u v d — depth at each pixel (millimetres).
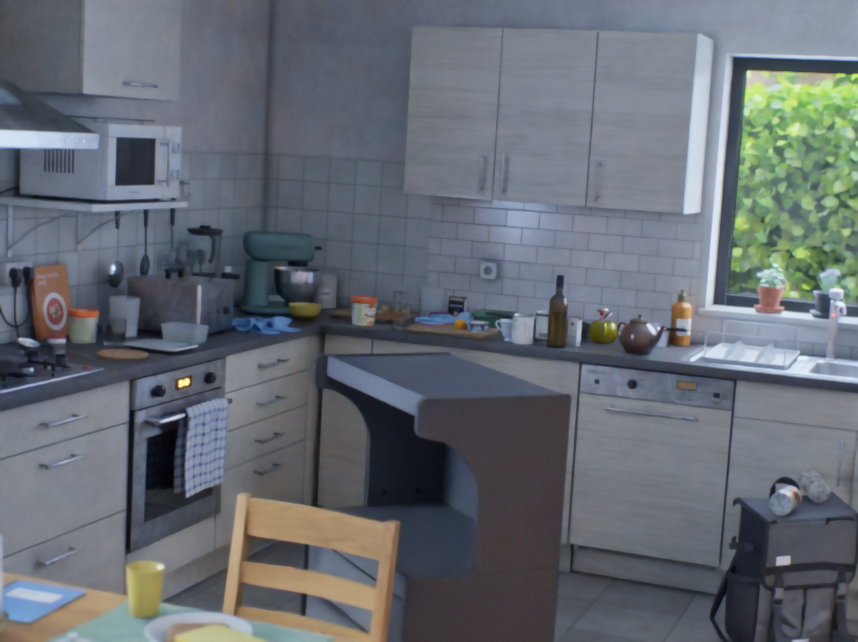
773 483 5384
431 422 3083
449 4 6276
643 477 5566
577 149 5773
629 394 5553
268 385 5636
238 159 6424
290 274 6157
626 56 5663
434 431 3089
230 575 3158
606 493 5627
